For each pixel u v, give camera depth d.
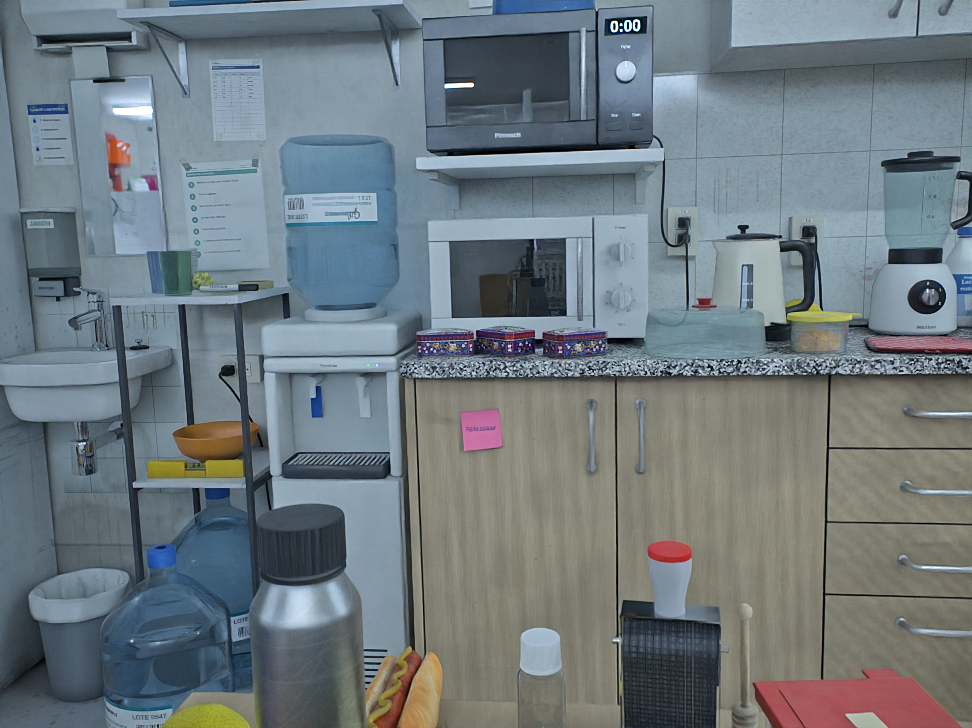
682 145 2.166
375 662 2.069
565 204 2.218
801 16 1.805
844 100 2.110
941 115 2.092
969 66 2.070
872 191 2.133
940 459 1.651
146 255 2.363
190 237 2.348
